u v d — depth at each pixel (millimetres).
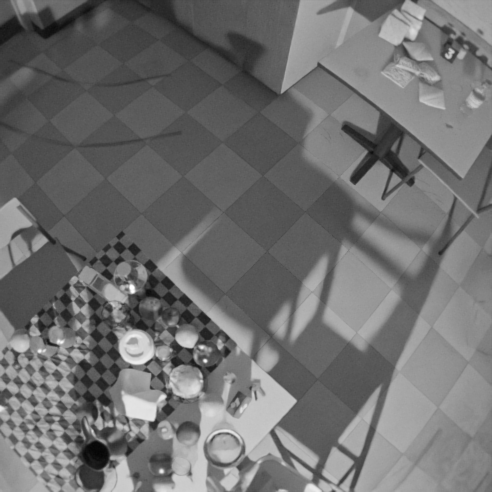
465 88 1553
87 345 1131
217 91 2333
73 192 2076
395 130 1948
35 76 2320
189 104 2292
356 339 1932
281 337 1914
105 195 2082
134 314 1170
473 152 1441
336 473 1724
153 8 2439
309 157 2227
